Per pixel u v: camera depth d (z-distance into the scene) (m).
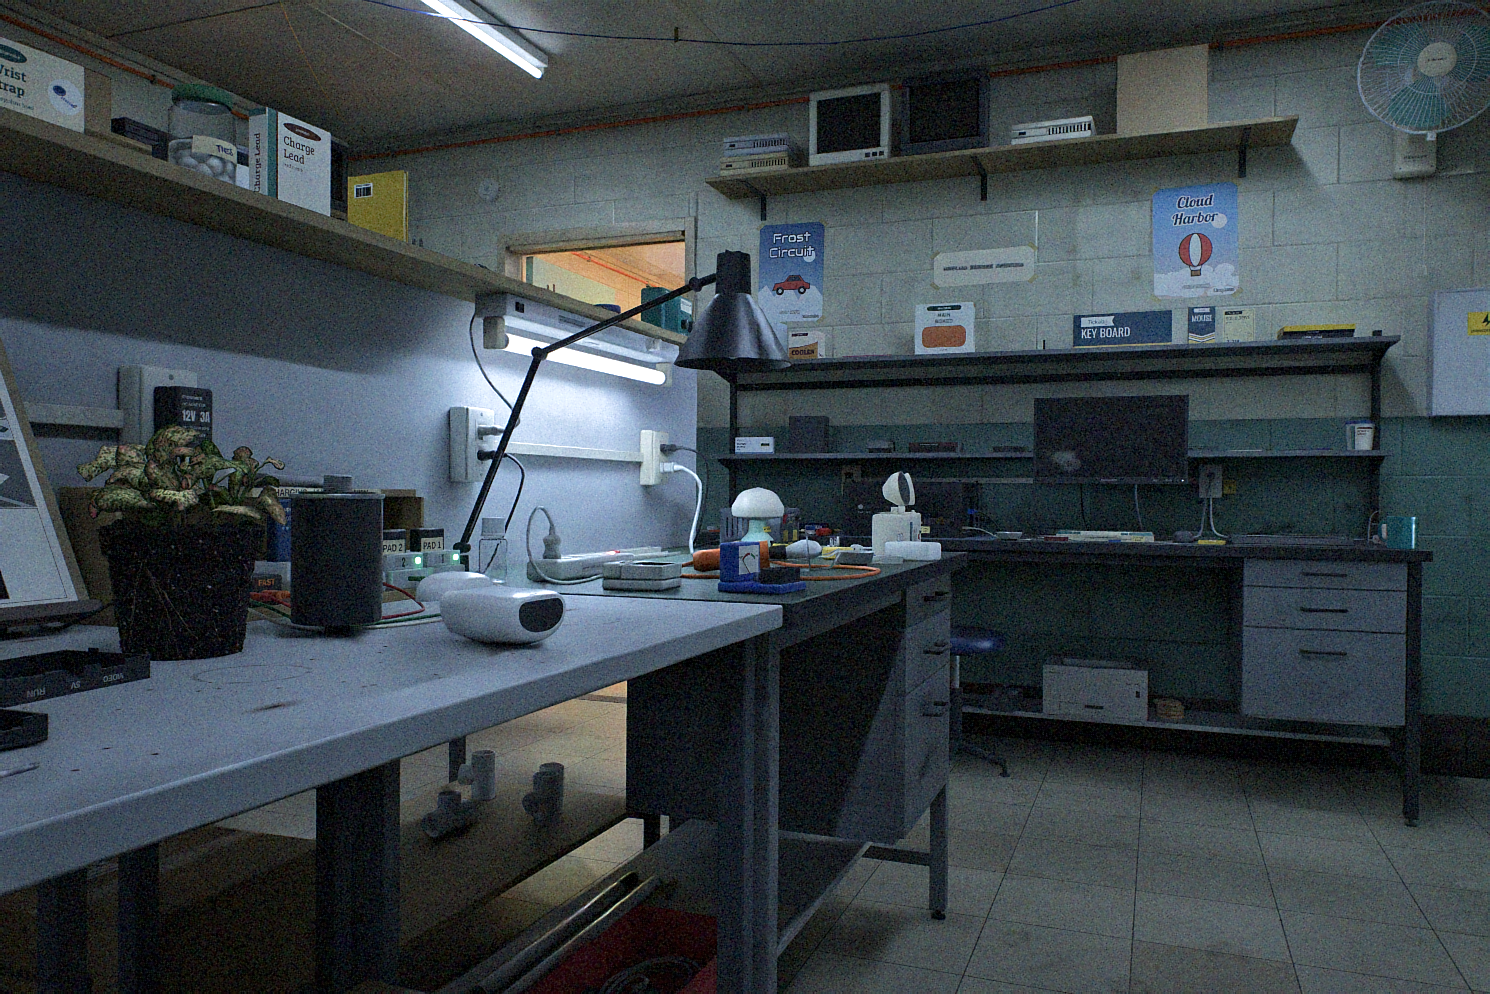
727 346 1.336
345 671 0.747
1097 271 3.959
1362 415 3.653
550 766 2.512
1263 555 3.115
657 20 3.800
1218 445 3.815
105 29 3.910
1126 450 3.592
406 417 1.588
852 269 4.296
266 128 1.269
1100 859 2.724
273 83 4.419
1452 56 3.264
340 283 1.458
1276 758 3.756
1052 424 3.678
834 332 4.325
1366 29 3.639
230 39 3.989
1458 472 3.553
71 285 1.099
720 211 4.501
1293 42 3.720
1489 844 2.865
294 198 1.308
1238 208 3.786
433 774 3.488
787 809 2.004
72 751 0.515
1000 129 4.082
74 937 1.186
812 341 4.191
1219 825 3.013
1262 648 3.144
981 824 3.005
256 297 1.323
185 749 0.521
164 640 0.781
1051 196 4.016
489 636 0.858
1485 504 3.526
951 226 4.152
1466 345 3.464
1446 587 3.568
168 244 1.205
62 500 0.996
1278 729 3.526
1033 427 4.046
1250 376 3.777
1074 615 3.998
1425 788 3.412
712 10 3.718
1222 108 3.803
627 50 4.061
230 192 1.129
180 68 4.268
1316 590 3.092
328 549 0.906
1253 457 3.718
